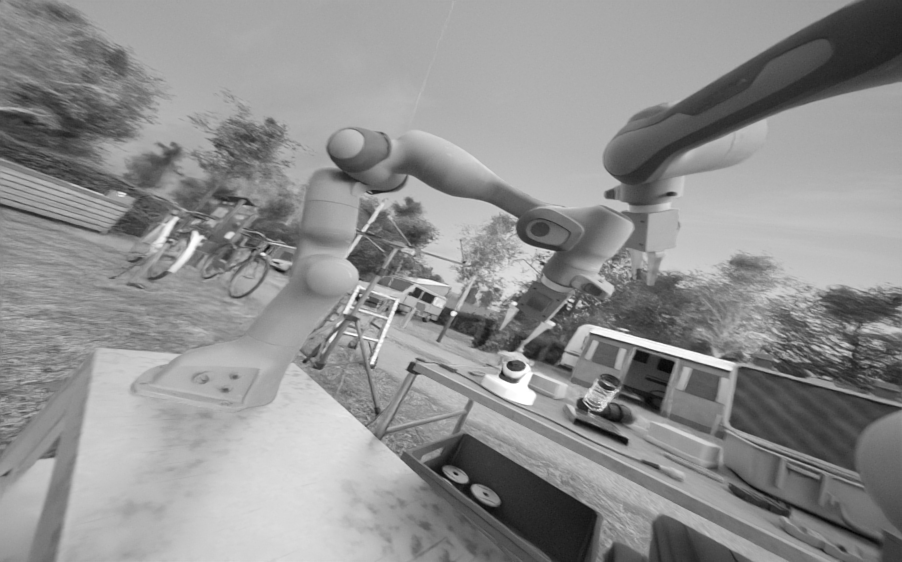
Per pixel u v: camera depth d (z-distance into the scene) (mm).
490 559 356
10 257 2024
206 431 413
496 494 729
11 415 733
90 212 5246
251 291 3311
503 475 759
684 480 409
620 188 505
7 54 9772
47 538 245
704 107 275
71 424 380
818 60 207
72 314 1457
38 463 506
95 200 4952
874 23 183
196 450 371
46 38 10329
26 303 1409
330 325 1544
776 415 678
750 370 756
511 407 494
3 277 1624
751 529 320
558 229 472
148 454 339
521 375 585
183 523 273
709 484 432
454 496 544
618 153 367
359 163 519
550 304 548
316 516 332
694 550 474
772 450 617
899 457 139
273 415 516
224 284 4301
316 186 578
